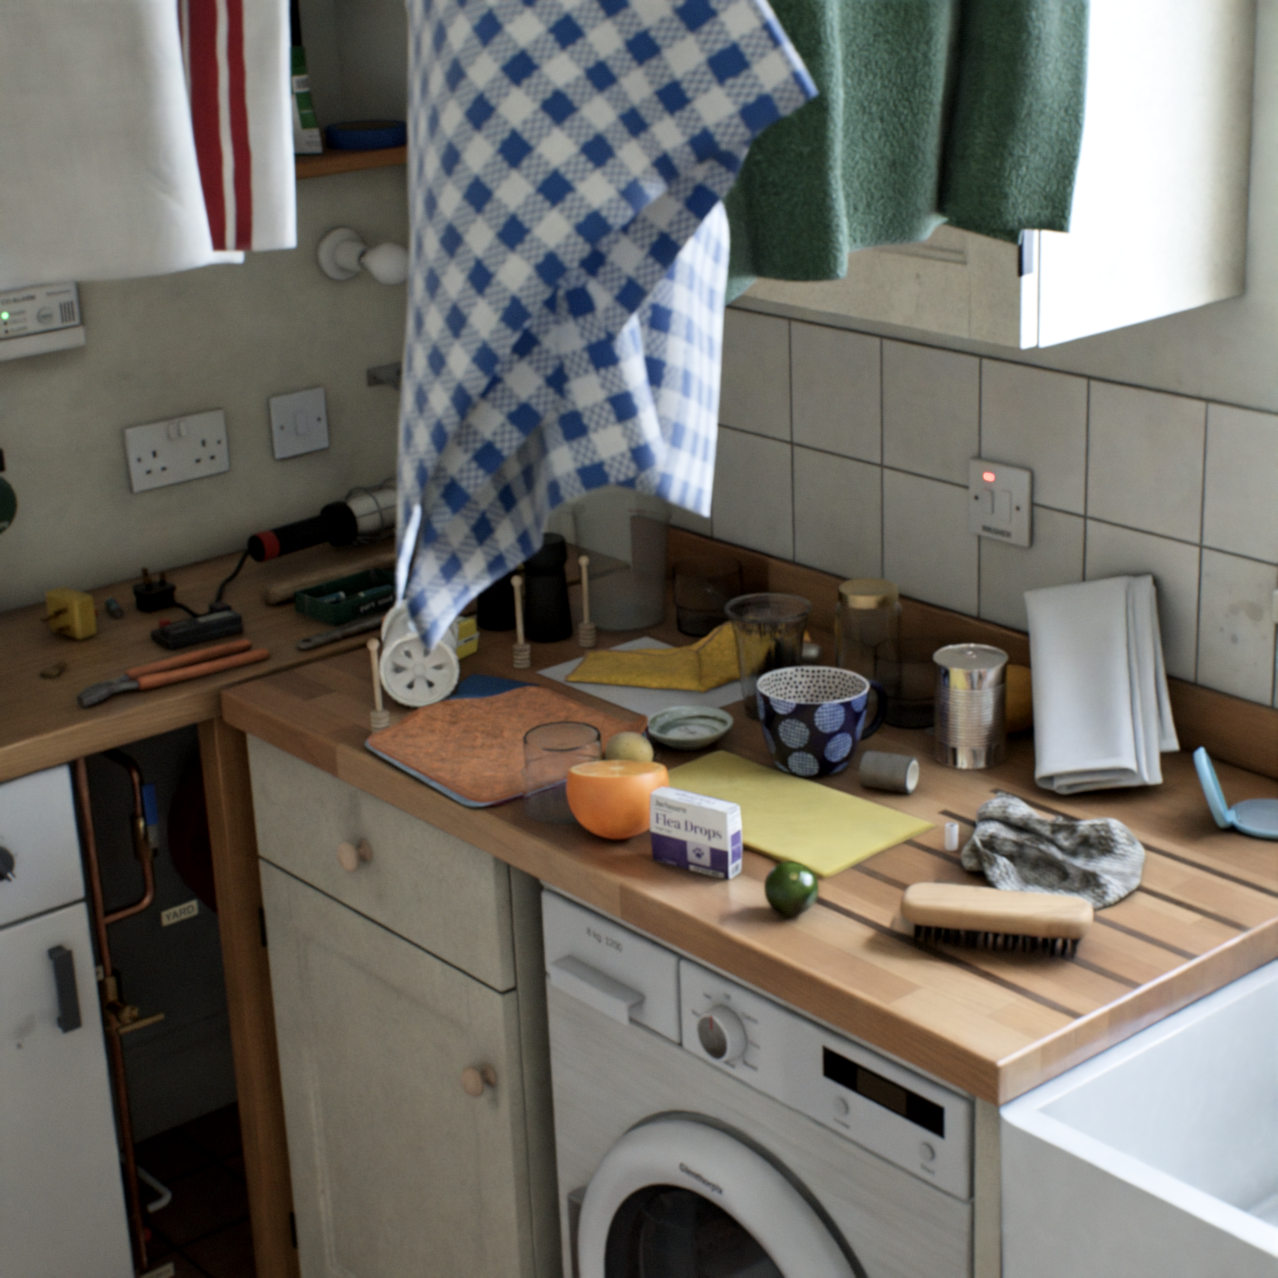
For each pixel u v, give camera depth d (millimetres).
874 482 2765
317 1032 2857
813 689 2520
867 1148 2145
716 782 2449
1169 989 2033
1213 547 2413
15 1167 2781
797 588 2900
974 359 2598
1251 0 2218
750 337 2870
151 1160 3549
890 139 1479
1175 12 2152
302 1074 2895
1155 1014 2028
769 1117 2252
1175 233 2224
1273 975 2107
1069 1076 1958
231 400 3220
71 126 1340
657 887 2230
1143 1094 2010
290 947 2838
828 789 2424
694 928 2169
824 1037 2153
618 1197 2409
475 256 977
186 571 3207
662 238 1019
